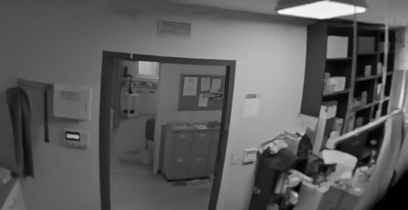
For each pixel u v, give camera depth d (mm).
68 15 1805
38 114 1617
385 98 2312
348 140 2027
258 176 1950
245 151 1981
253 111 2072
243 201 1909
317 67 2110
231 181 1917
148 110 7749
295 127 2136
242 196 1916
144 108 7727
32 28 1714
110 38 1864
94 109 1746
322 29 2133
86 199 1568
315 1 1337
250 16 2194
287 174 1756
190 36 2018
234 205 1880
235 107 2036
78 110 1646
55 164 1570
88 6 1855
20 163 1384
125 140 5164
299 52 2290
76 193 1558
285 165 1710
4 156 1448
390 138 1048
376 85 2366
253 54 2150
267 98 2128
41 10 1753
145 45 1924
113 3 1908
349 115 2063
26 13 1716
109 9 1894
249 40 2159
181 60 1979
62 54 1749
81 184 1591
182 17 2033
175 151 3447
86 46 1807
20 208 1229
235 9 2103
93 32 1837
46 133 1564
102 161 1682
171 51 1969
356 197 1179
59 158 1592
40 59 1696
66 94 1643
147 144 4723
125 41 1890
